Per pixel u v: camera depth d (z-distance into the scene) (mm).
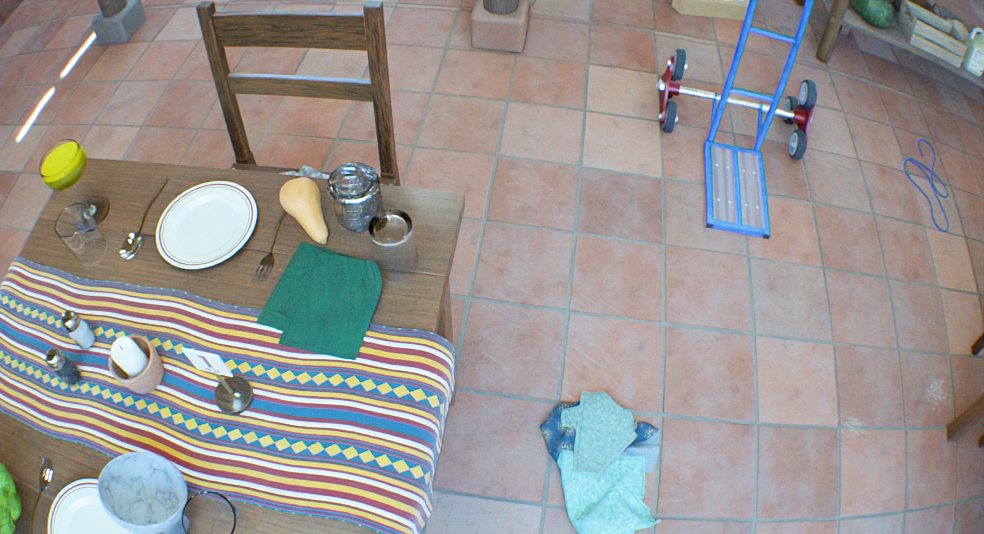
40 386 892
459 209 1087
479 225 2013
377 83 1323
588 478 1532
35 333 949
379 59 1276
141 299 990
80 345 926
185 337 951
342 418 880
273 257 1034
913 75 2566
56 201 1122
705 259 1933
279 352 938
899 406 1614
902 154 2225
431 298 990
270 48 2559
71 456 828
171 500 793
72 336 904
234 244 1033
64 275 1018
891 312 1807
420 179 2122
